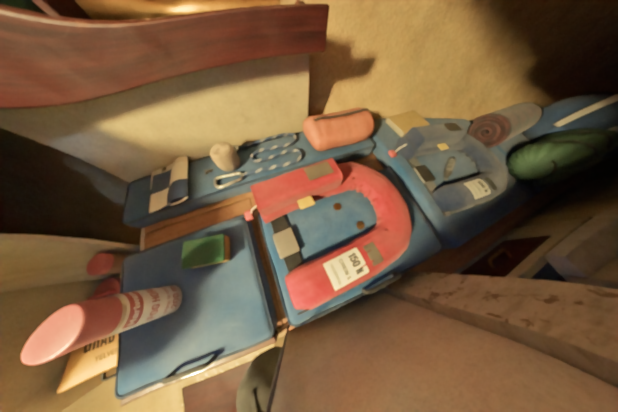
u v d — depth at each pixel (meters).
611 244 0.267
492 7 0.401
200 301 0.303
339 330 0.295
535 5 0.423
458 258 0.436
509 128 0.437
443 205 0.397
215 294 0.310
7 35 0.137
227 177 0.434
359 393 0.146
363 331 0.258
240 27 0.191
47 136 0.250
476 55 0.504
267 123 0.459
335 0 0.340
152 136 0.346
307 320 0.305
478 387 0.105
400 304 0.293
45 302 0.365
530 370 0.100
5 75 0.152
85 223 0.542
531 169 0.426
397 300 0.314
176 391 0.551
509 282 0.175
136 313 0.202
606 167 0.778
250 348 0.300
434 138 0.413
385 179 0.387
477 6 0.391
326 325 0.339
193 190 0.413
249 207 0.475
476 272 0.357
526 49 0.511
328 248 0.364
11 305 0.330
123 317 0.183
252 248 0.360
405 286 0.323
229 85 0.324
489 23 0.431
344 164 0.402
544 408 0.084
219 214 0.461
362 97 0.567
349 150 0.505
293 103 0.430
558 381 0.091
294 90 0.395
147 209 0.382
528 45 0.502
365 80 0.523
